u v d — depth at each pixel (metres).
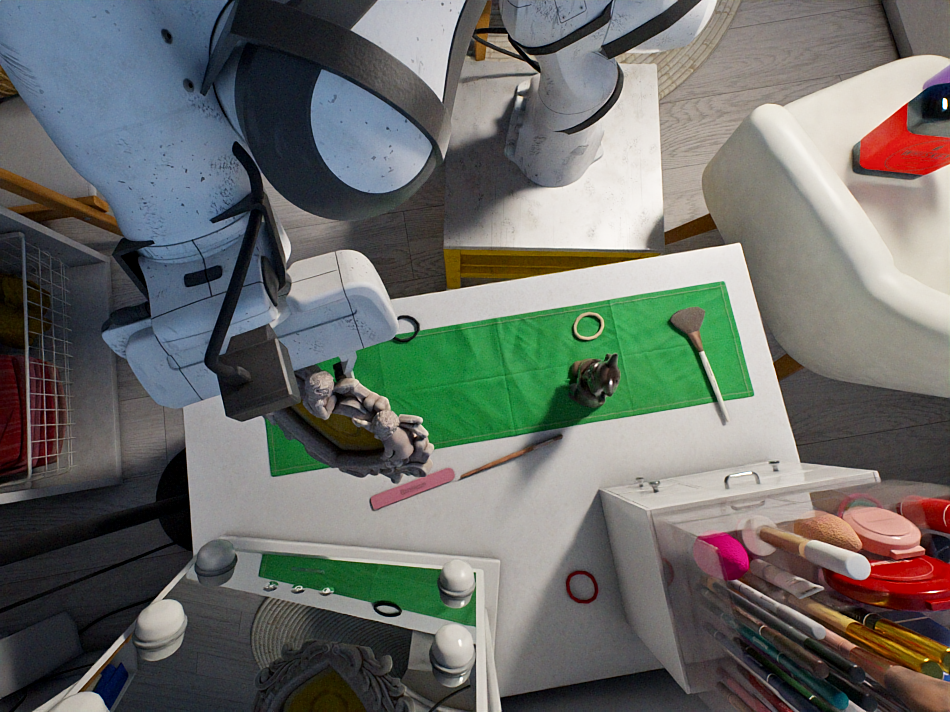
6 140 1.138
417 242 1.279
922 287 0.589
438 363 0.682
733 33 1.376
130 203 0.266
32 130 1.142
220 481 0.657
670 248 1.277
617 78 0.715
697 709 0.580
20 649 0.955
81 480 1.166
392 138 0.219
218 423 0.669
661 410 0.672
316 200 0.234
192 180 0.266
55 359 1.132
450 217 0.900
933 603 0.344
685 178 1.308
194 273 0.281
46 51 0.213
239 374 0.291
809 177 0.644
